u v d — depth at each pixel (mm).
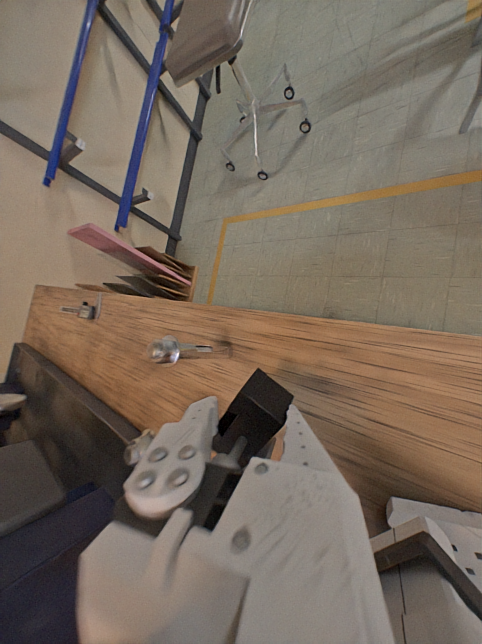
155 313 324
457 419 133
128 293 1375
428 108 927
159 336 310
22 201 999
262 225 1326
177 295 1600
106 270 1349
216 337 250
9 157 947
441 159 875
